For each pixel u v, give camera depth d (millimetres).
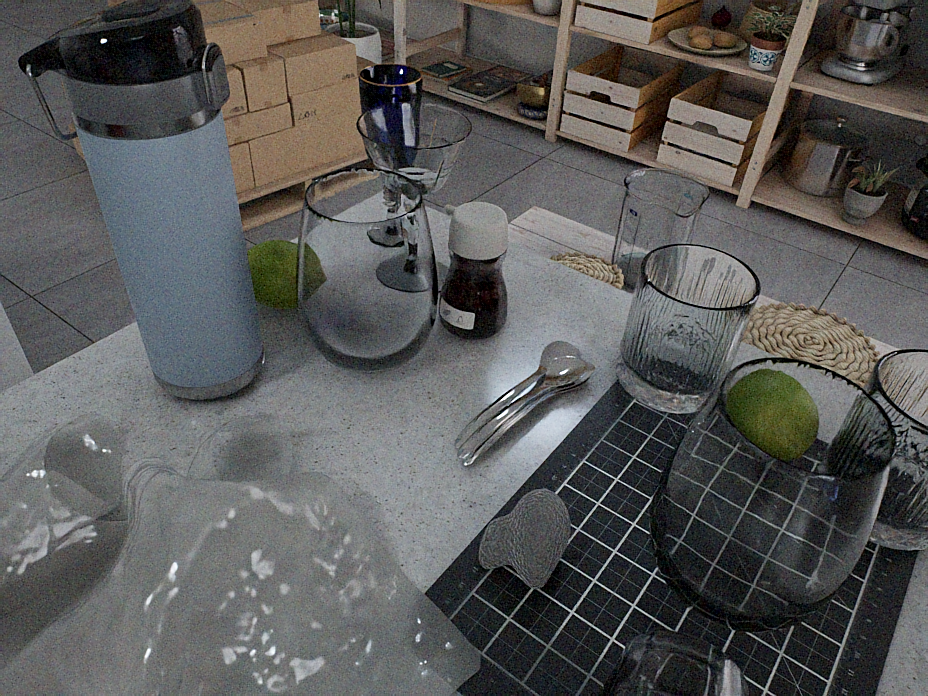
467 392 533
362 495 455
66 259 2180
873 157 2767
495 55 3575
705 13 2879
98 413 498
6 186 2505
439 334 584
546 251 943
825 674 377
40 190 2495
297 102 2294
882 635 396
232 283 463
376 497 454
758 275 2301
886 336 2083
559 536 400
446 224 720
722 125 2563
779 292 2232
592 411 520
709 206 2645
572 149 2970
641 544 434
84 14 4041
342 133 2485
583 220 2519
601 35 2656
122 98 365
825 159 2543
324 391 526
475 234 518
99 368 533
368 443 489
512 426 508
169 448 477
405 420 508
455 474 472
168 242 420
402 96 583
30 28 3811
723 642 388
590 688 365
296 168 2420
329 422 502
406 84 578
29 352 1850
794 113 2818
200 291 448
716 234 2489
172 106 377
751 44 2384
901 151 2699
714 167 2658
